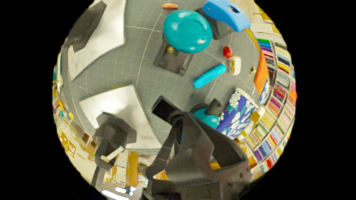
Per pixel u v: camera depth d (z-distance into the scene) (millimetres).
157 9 102
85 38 57
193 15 70
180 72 121
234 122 290
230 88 249
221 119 279
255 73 239
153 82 197
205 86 227
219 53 181
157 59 118
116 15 72
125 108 199
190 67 193
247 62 204
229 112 253
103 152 111
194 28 82
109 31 92
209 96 248
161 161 55
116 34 104
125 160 894
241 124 469
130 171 906
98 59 129
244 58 195
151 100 221
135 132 246
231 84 241
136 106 202
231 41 162
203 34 88
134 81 186
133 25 115
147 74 184
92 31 61
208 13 94
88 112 178
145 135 271
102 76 156
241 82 246
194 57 181
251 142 1180
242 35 146
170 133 89
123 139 206
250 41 155
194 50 106
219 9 61
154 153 414
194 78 209
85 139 1096
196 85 205
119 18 81
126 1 55
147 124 241
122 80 178
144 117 225
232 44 167
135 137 259
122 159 877
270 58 649
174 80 203
